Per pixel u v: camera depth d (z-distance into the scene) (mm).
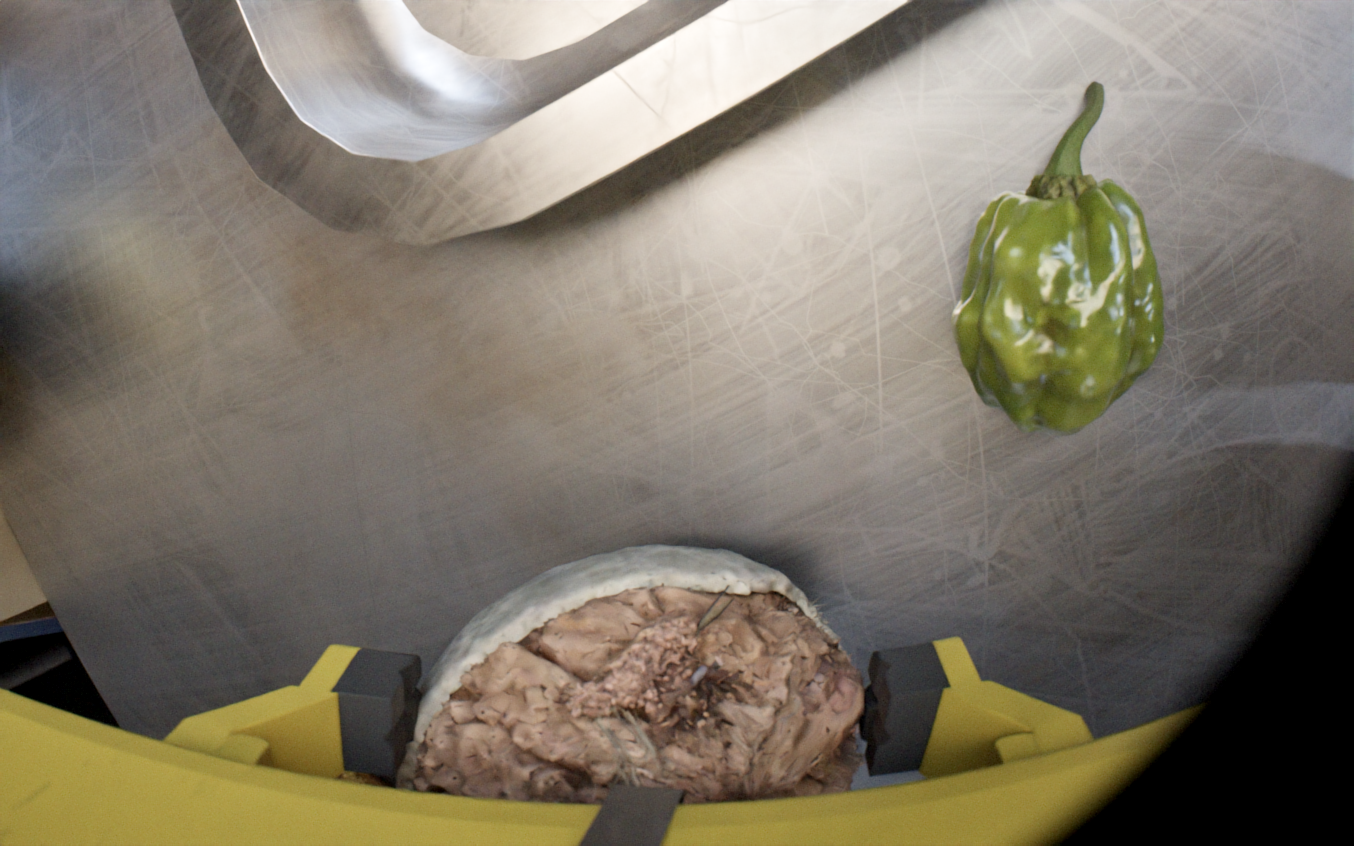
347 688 117
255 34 172
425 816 76
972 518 140
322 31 190
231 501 209
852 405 155
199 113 223
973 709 85
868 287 157
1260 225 121
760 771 95
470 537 183
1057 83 146
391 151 162
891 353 153
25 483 238
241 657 203
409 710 123
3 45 255
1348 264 109
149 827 71
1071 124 144
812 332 161
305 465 202
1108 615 121
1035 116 147
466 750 111
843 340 158
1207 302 125
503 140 150
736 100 135
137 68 233
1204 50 132
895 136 159
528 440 181
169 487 217
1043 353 114
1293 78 121
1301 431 108
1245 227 123
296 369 205
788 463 158
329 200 161
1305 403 109
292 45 180
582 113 145
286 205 211
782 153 168
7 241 248
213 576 209
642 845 64
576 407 178
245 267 214
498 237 189
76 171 238
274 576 201
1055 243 118
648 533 168
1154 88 136
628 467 172
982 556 137
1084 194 123
